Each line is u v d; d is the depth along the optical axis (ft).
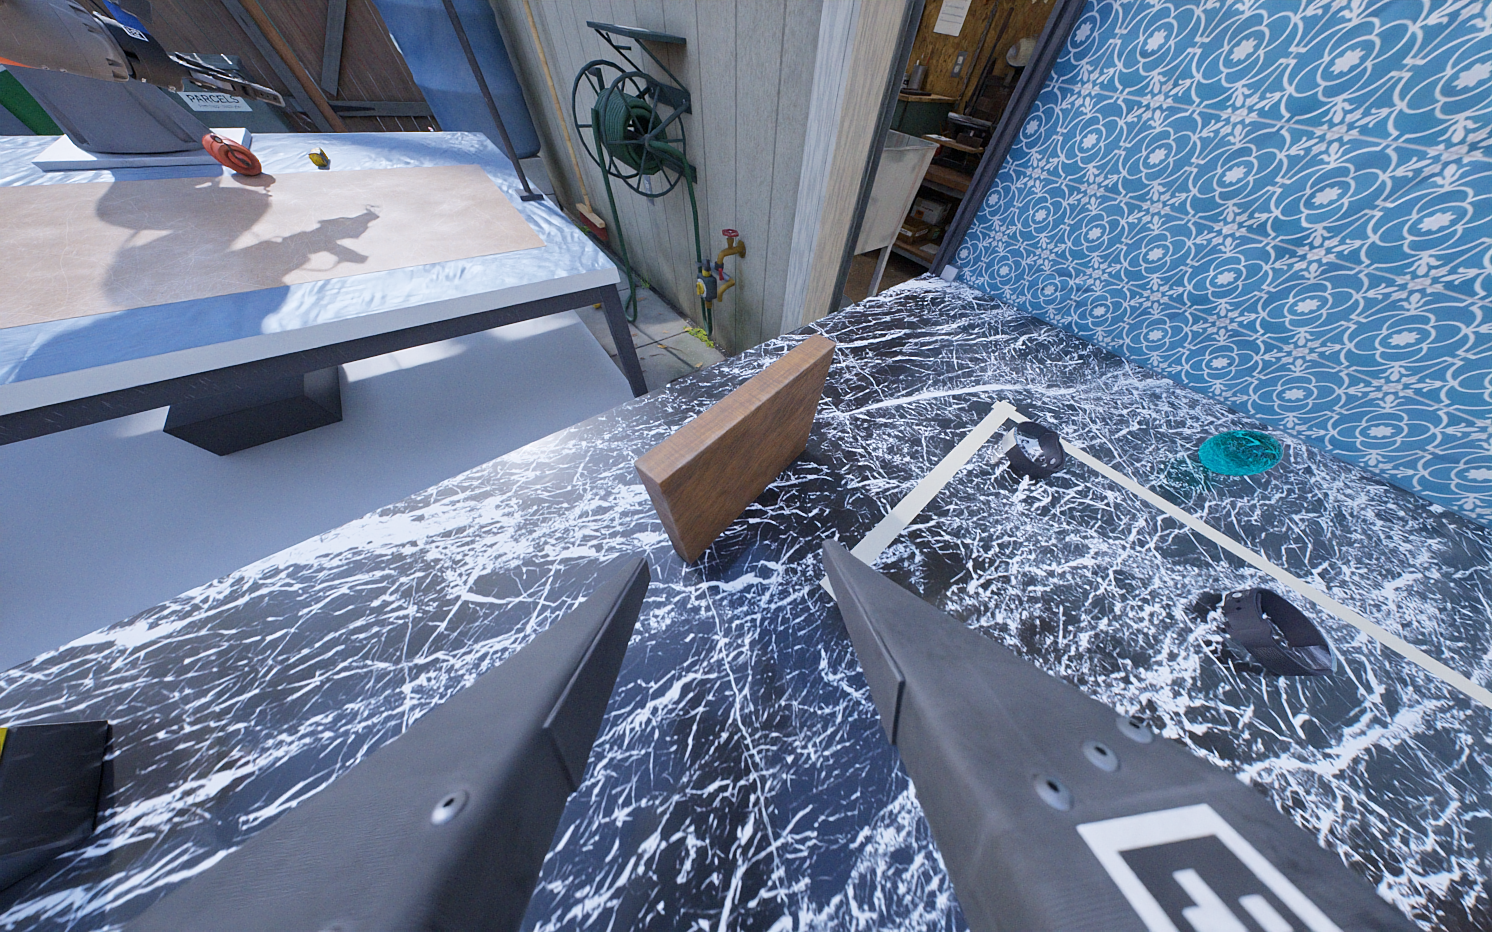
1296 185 1.242
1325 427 1.466
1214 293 1.503
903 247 8.049
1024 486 1.203
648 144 3.583
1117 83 1.413
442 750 0.169
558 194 8.776
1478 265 1.089
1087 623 0.923
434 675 0.715
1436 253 1.126
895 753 0.712
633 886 0.570
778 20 2.492
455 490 0.977
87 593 2.205
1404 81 1.036
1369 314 1.265
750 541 0.971
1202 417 1.572
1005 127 1.676
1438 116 1.026
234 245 1.988
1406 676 0.921
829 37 2.241
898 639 0.226
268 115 8.183
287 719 0.652
